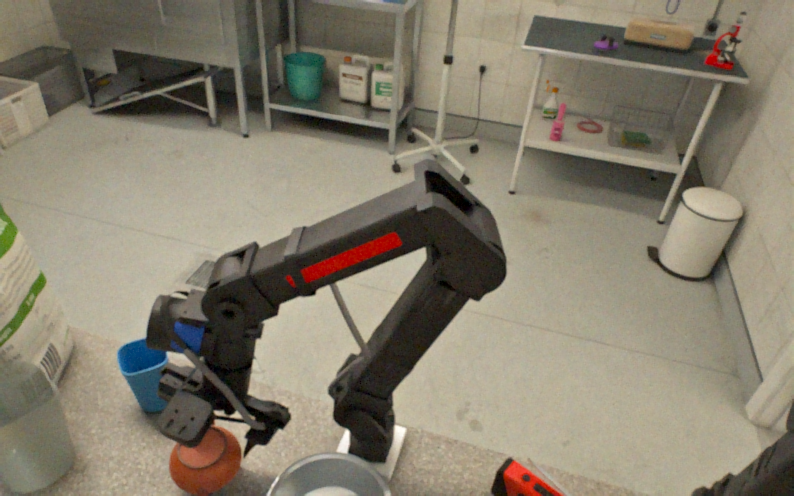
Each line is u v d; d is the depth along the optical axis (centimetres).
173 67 398.9
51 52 389.3
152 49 326.8
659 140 303.6
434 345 217.8
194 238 264.4
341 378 66.5
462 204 57.4
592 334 226.8
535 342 221.7
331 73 374.2
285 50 374.4
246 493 71.6
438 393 199.3
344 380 68.9
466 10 325.7
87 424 78.4
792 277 192.0
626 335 227.3
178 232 267.5
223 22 303.5
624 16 303.1
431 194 49.2
